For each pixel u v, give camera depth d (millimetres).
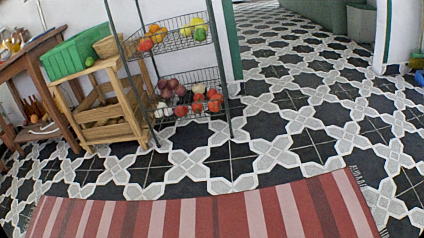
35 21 1021
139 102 961
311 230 601
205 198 814
